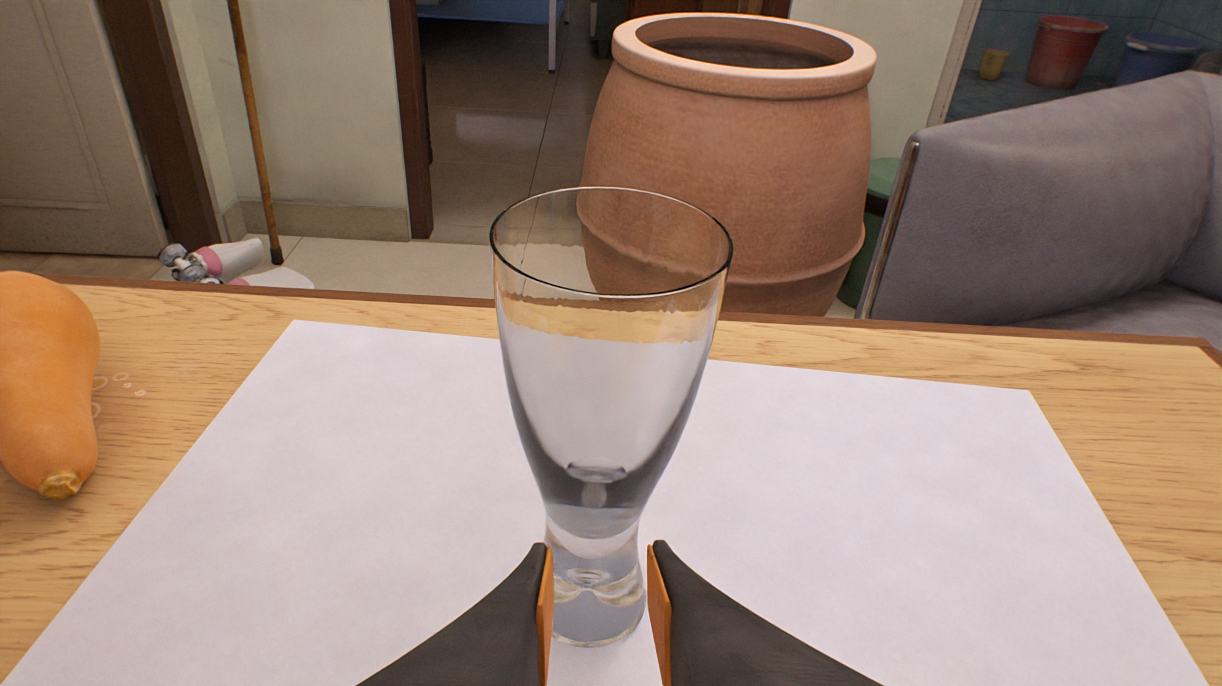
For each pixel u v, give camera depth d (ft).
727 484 1.158
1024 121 3.112
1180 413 1.364
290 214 6.928
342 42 6.106
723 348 1.465
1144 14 12.833
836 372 1.413
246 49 5.731
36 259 6.481
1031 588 1.023
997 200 3.025
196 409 1.245
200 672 0.869
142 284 1.557
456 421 1.248
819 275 4.351
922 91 6.200
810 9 5.876
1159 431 1.319
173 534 1.029
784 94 3.797
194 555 1.002
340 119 6.459
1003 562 1.058
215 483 1.109
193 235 6.550
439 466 1.160
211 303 1.509
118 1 5.505
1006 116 3.105
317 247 6.898
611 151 4.284
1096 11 12.825
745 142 3.888
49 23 5.502
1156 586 1.040
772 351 1.464
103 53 5.621
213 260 5.360
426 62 12.157
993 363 1.467
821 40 4.638
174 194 6.340
